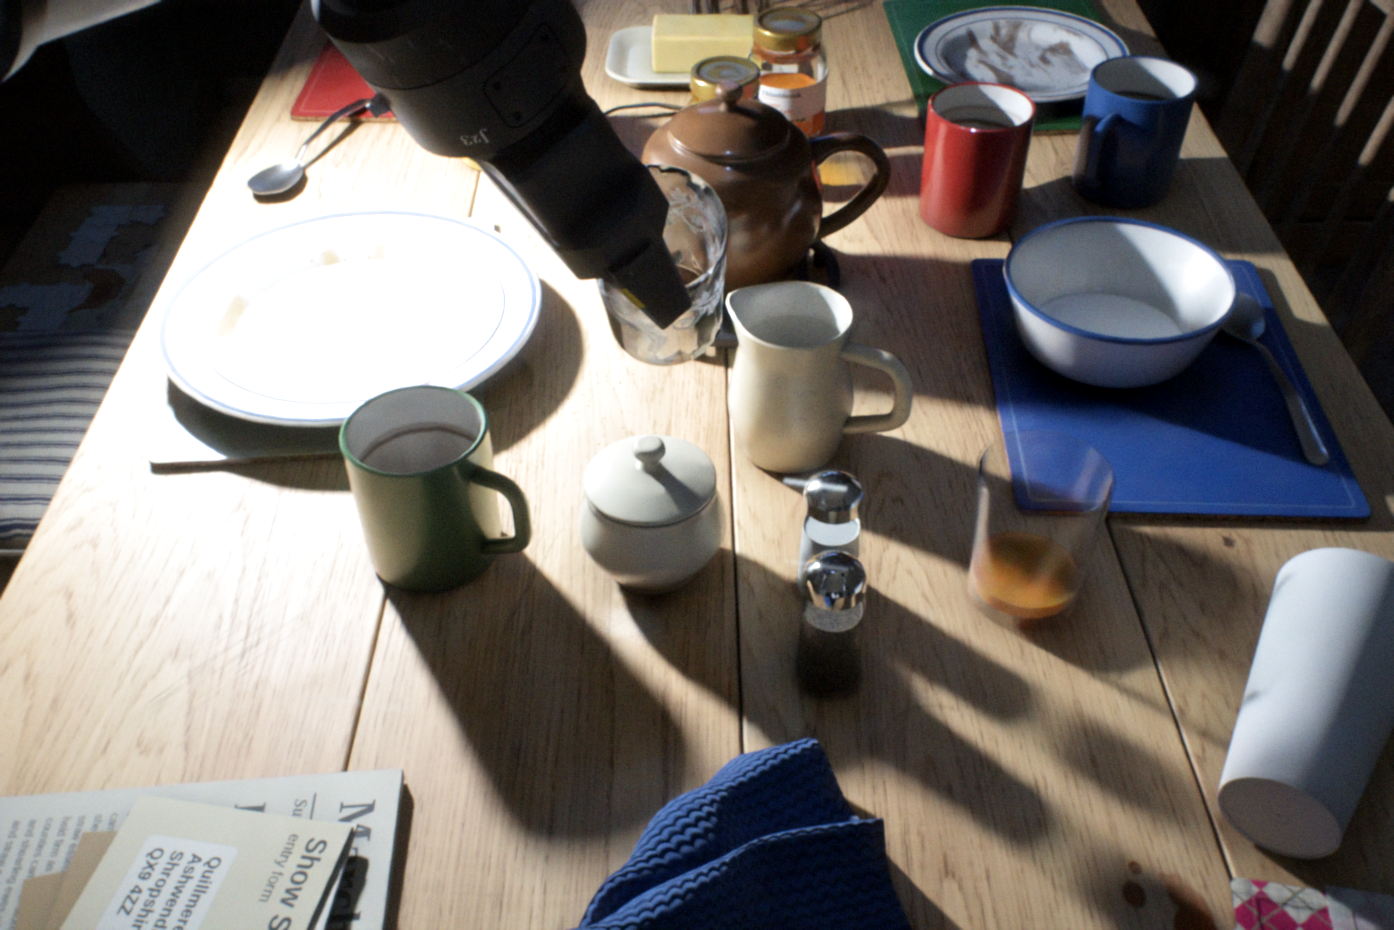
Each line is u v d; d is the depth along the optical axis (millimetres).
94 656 788
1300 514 862
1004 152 1064
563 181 587
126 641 796
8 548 1237
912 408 952
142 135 2478
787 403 854
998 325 1015
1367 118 2290
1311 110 1437
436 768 727
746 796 687
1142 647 788
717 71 1124
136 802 690
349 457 768
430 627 801
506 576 832
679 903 621
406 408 824
